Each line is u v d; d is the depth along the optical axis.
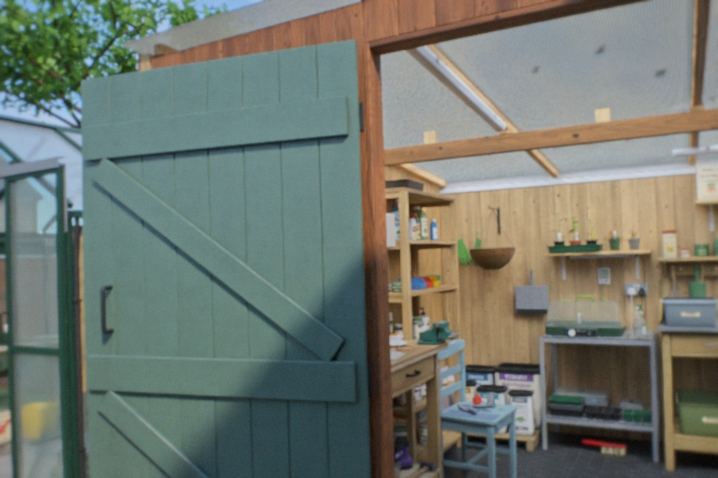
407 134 3.730
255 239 1.966
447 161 4.456
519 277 4.872
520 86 2.866
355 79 1.875
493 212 4.980
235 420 1.978
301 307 1.902
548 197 4.764
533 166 4.600
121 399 2.092
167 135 2.044
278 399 1.934
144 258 2.093
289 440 1.926
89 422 2.150
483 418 3.511
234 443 1.978
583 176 4.664
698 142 3.666
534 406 4.521
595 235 4.590
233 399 1.981
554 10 1.652
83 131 2.176
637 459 4.018
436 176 5.007
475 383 4.576
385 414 1.917
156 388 2.042
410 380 3.162
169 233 2.036
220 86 2.013
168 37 2.338
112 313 2.126
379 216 1.936
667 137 3.731
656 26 2.205
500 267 4.683
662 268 4.299
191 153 2.041
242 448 1.969
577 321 4.485
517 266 4.881
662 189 4.363
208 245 1.992
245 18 2.179
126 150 2.092
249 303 1.969
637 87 2.854
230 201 1.995
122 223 2.119
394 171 4.420
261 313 1.956
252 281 1.943
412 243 3.901
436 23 1.807
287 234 1.934
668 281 4.296
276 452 1.934
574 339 4.207
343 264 1.877
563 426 4.692
